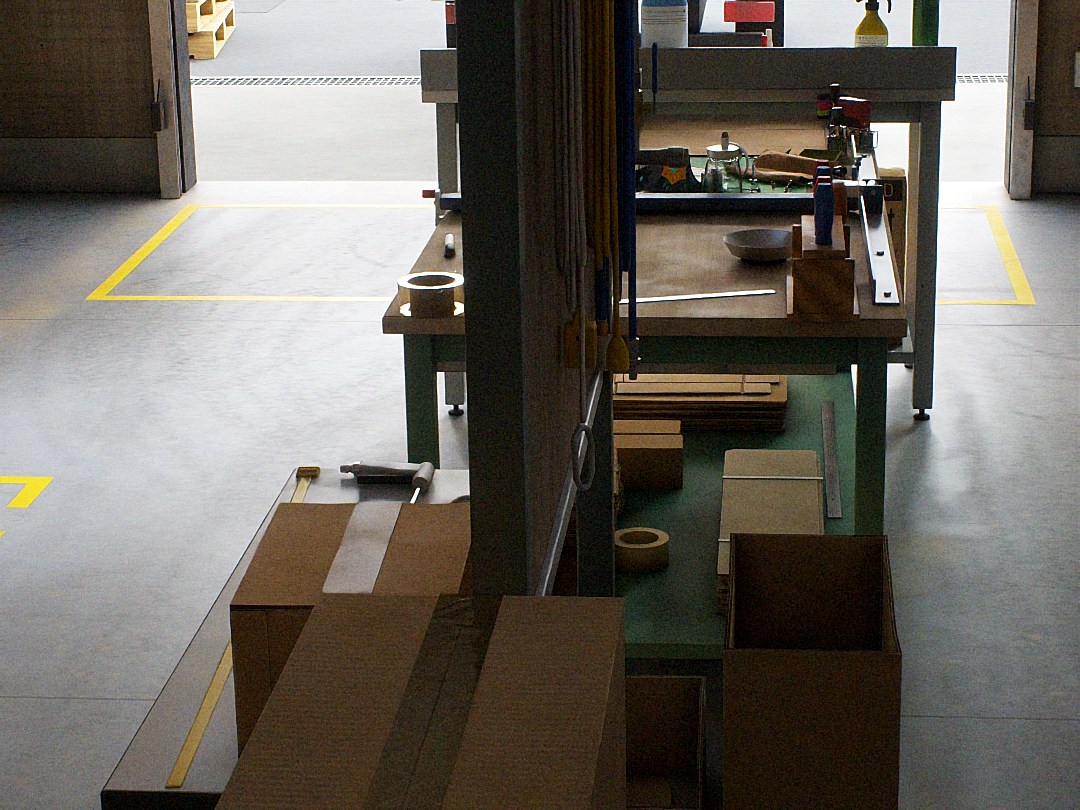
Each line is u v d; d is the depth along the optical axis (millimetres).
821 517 4685
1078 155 8600
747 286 4229
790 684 3555
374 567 2438
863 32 5873
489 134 2060
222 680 2623
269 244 8126
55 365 6757
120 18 8780
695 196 4780
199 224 8439
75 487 5742
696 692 4107
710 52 5858
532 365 2403
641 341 4098
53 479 5802
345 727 1670
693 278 4291
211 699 2575
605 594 3367
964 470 5735
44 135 8937
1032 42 8402
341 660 1782
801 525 4626
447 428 6129
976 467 5755
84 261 7943
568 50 2379
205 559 5260
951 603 4933
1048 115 8568
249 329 7085
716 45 9683
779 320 4021
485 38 2036
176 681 2625
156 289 7565
